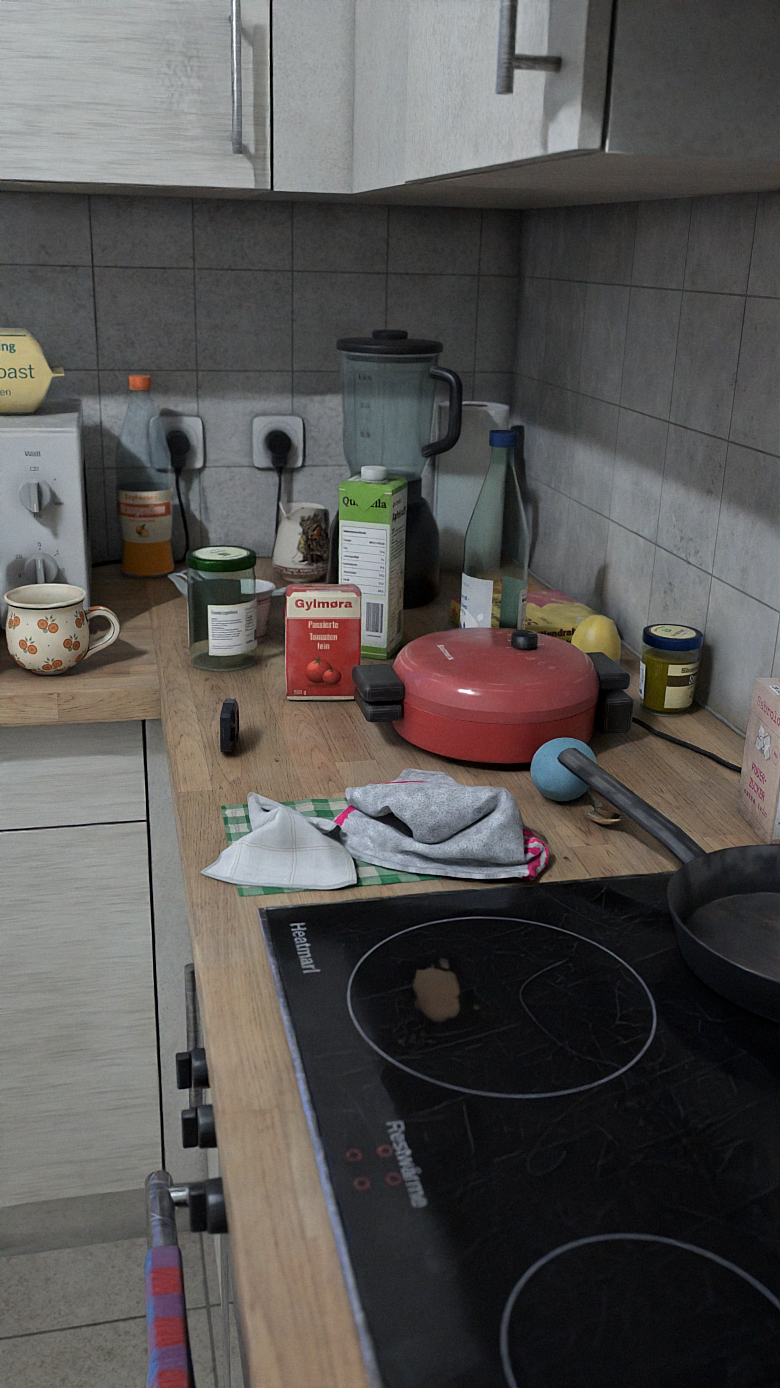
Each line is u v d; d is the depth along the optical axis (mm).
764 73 812
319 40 1457
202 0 1414
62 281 1801
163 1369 778
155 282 1830
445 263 1912
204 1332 1654
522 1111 723
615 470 1611
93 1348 1625
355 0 1448
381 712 1224
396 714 1228
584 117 798
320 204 1842
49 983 1555
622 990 844
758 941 898
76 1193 1675
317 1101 726
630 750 1267
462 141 1050
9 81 1400
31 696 1381
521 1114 720
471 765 1219
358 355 1627
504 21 805
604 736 1302
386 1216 642
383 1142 695
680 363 1414
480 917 931
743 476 1287
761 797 1076
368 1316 581
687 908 927
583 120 798
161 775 1492
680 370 1415
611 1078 754
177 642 1569
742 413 1282
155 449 1904
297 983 842
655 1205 654
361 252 1879
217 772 1187
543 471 1879
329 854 989
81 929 1538
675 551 1451
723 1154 693
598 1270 611
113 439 1895
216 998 831
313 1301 595
